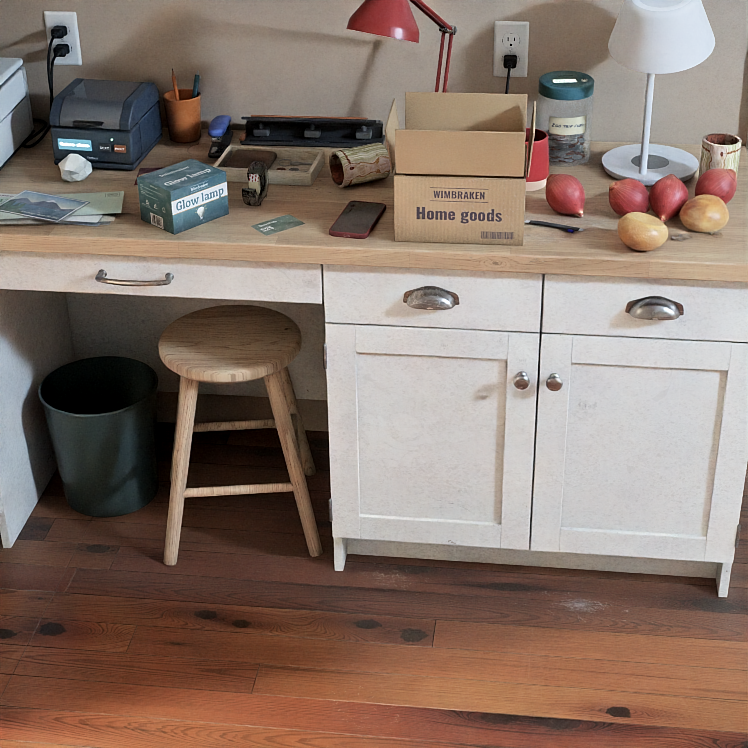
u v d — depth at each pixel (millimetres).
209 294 2620
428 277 2544
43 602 2862
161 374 3360
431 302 2539
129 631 2781
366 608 2831
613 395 2627
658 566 2900
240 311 2981
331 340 2636
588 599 2845
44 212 2628
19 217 2615
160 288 2627
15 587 2905
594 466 2711
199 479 3236
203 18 2928
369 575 2922
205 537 3044
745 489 3169
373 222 2580
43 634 2776
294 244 2528
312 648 2729
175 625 2794
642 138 2708
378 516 2831
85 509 3107
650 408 2631
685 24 2580
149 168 2850
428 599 2852
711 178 2596
